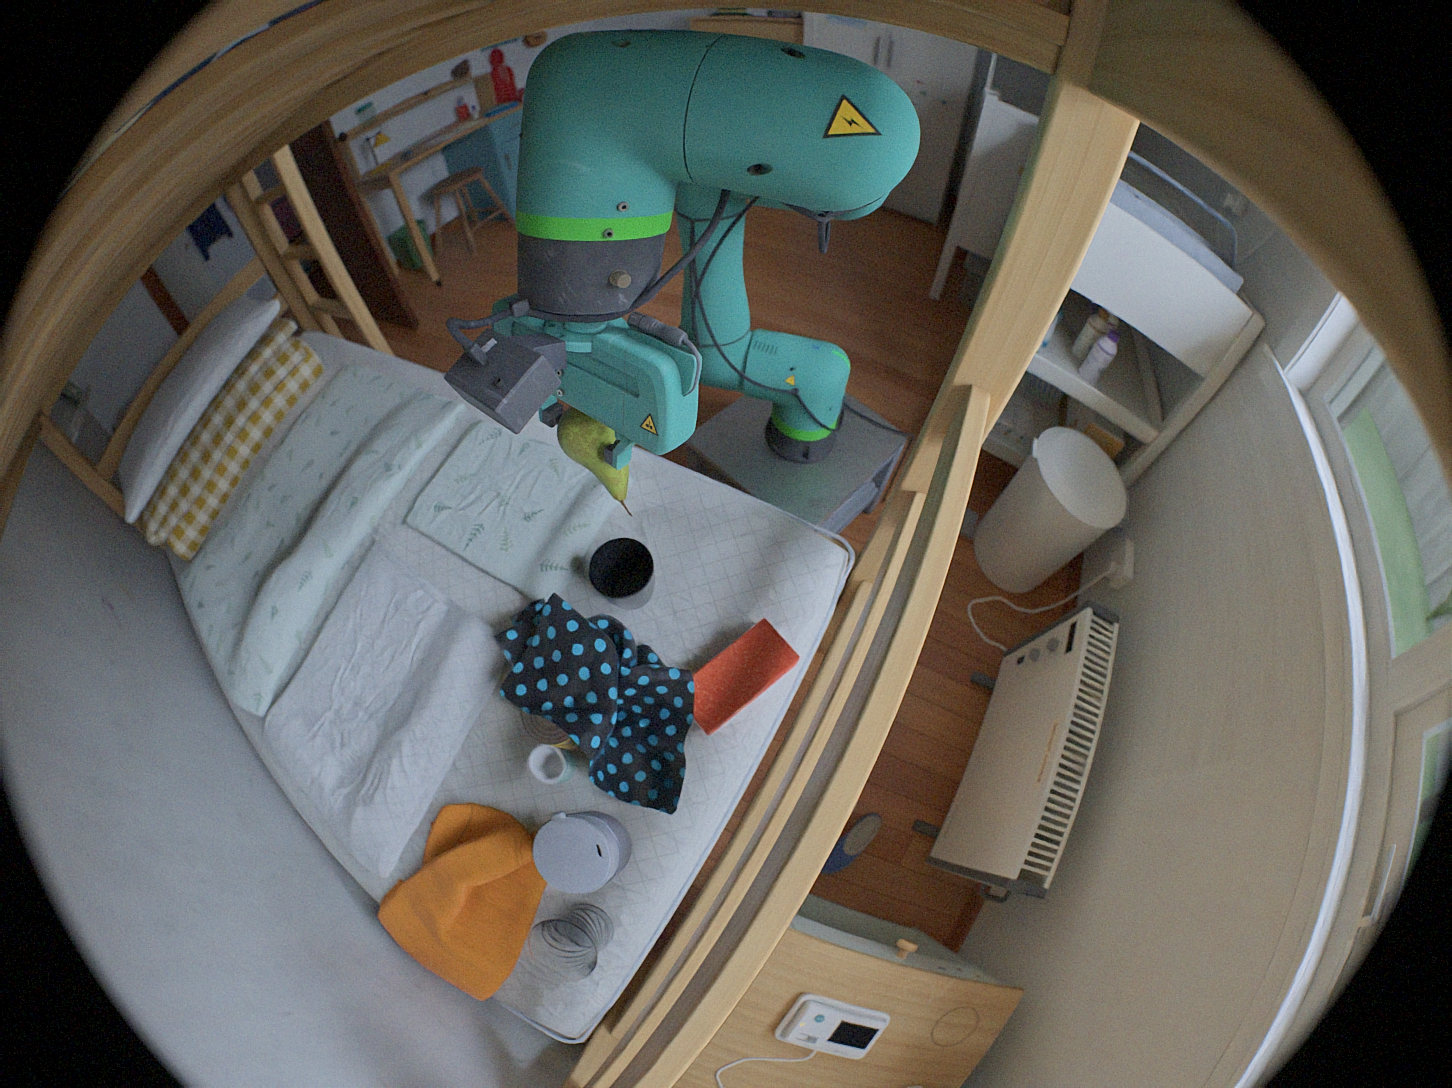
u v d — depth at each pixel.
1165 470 0.848
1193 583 0.639
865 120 0.152
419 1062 0.255
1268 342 0.434
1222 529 0.577
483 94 1.704
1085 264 0.662
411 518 0.741
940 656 1.167
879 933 0.831
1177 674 0.602
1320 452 0.310
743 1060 0.409
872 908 0.904
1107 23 0.069
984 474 1.405
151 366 0.895
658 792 0.576
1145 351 0.986
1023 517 1.023
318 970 0.289
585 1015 0.434
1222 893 0.255
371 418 0.833
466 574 0.712
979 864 0.690
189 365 0.586
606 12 0.208
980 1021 0.408
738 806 1.027
